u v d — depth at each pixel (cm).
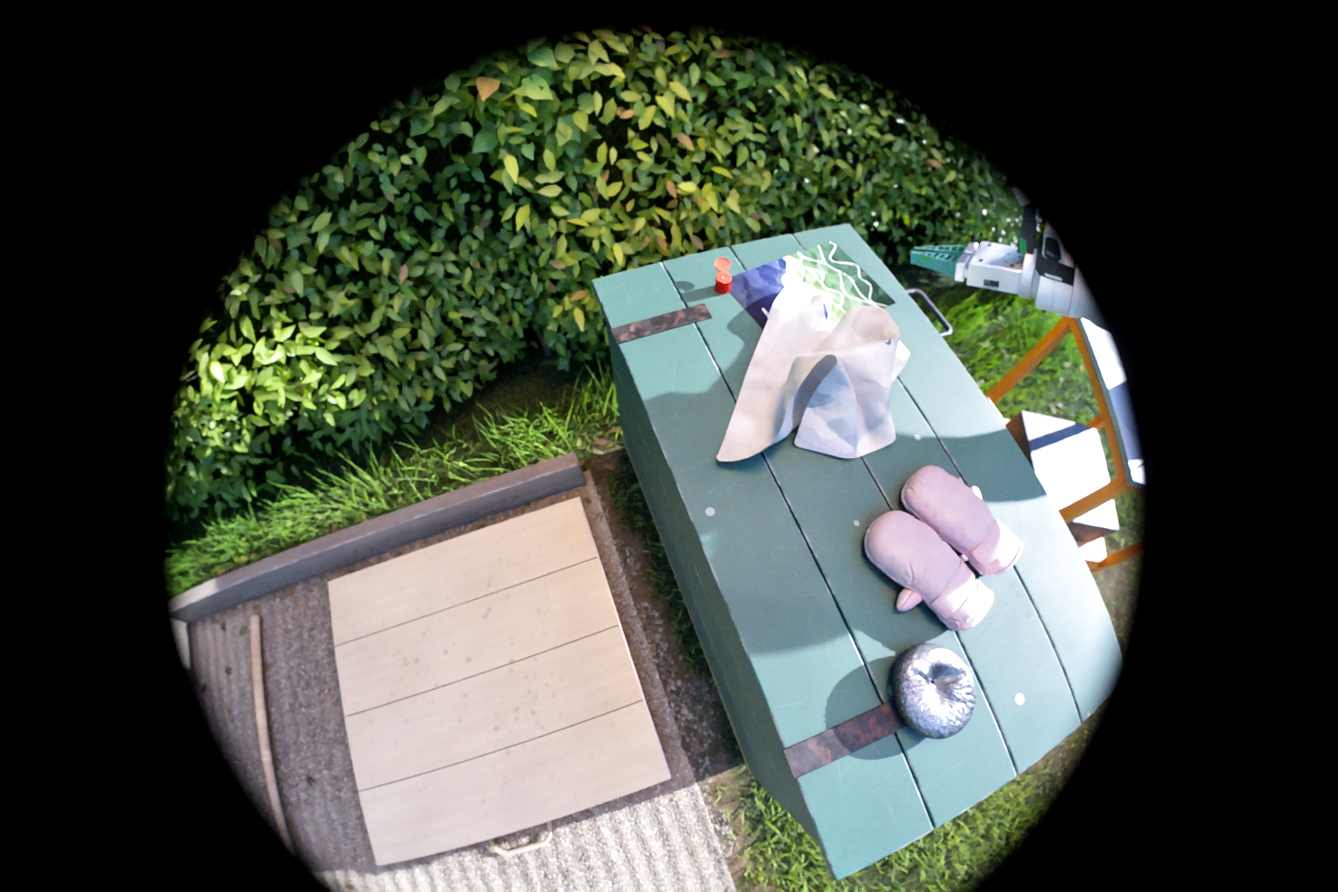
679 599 105.2
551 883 83.4
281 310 76.5
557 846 86.2
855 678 45.9
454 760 90.0
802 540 51.6
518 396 127.1
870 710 44.5
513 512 113.5
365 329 83.6
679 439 56.7
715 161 87.1
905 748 43.2
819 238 70.8
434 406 126.6
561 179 80.9
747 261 68.5
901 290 66.3
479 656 98.0
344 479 118.5
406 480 118.0
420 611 101.8
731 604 49.1
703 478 54.7
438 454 120.7
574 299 94.6
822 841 40.3
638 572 107.7
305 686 97.8
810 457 55.5
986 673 45.6
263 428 125.9
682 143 77.5
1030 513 52.3
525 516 110.1
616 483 116.5
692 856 85.3
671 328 63.2
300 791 88.7
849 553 50.9
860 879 82.5
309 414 86.8
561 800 87.2
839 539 51.6
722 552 51.2
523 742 92.1
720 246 104.5
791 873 83.7
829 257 68.9
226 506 116.3
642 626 103.1
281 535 102.1
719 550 51.3
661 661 100.2
